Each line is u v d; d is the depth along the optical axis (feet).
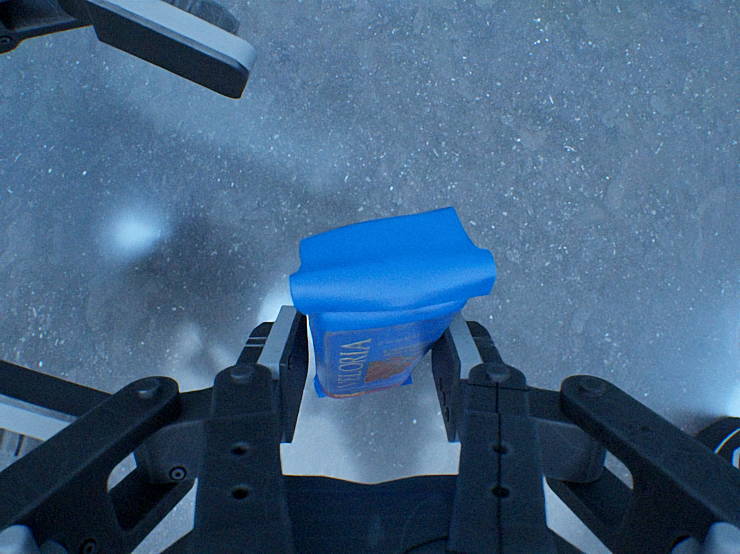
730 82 0.836
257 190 0.807
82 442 0.256
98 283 0.781
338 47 0.855
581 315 0.760
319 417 0.738
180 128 0.831
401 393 0.743
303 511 0.220
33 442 0.303
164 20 0.314
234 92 0.383
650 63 0.843
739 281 0.766
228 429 0.248
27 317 0.772
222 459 0.226
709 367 0.740
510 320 0.761
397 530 0.210
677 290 0.765
